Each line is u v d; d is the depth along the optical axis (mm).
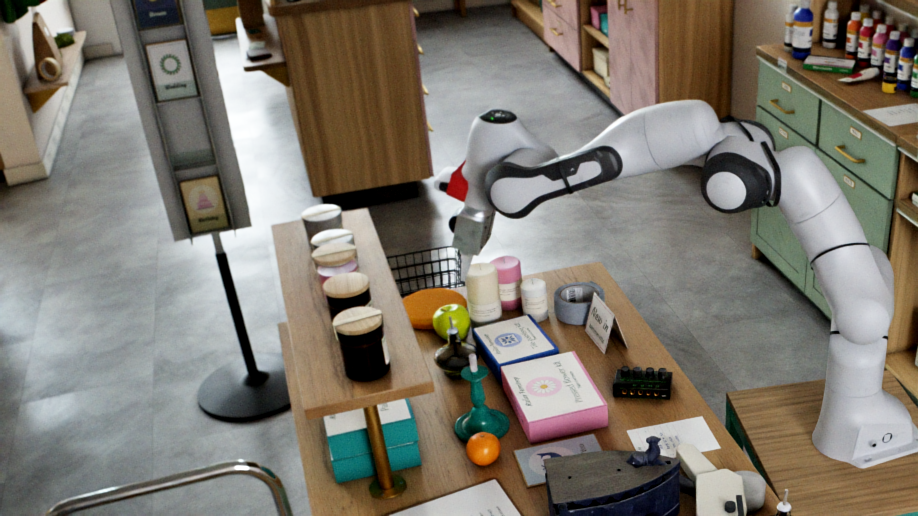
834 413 2001
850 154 3296
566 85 5947
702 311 3875
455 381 2010
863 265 1789
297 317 1718
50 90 4712
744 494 1705
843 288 1790
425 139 4468
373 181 4471
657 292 3980
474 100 5706
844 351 1925
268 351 3564
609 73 5662
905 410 2060
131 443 3118
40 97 4707
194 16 2612
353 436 1710
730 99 5001
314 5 3924
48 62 4618
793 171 1714
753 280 4085
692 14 4657
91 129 5342
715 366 3577
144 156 5015
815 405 2187
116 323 3694
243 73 6104
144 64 2580
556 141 5220
